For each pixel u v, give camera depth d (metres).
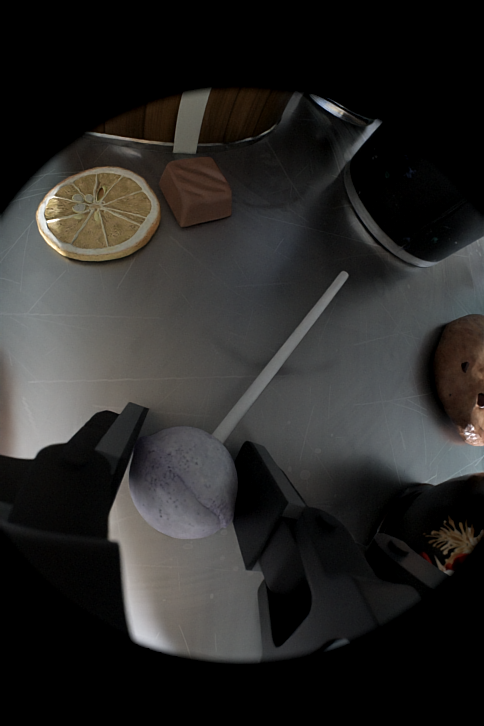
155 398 0.097
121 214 0.102
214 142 0.120
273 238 0.127
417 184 0.112
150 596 0.084
